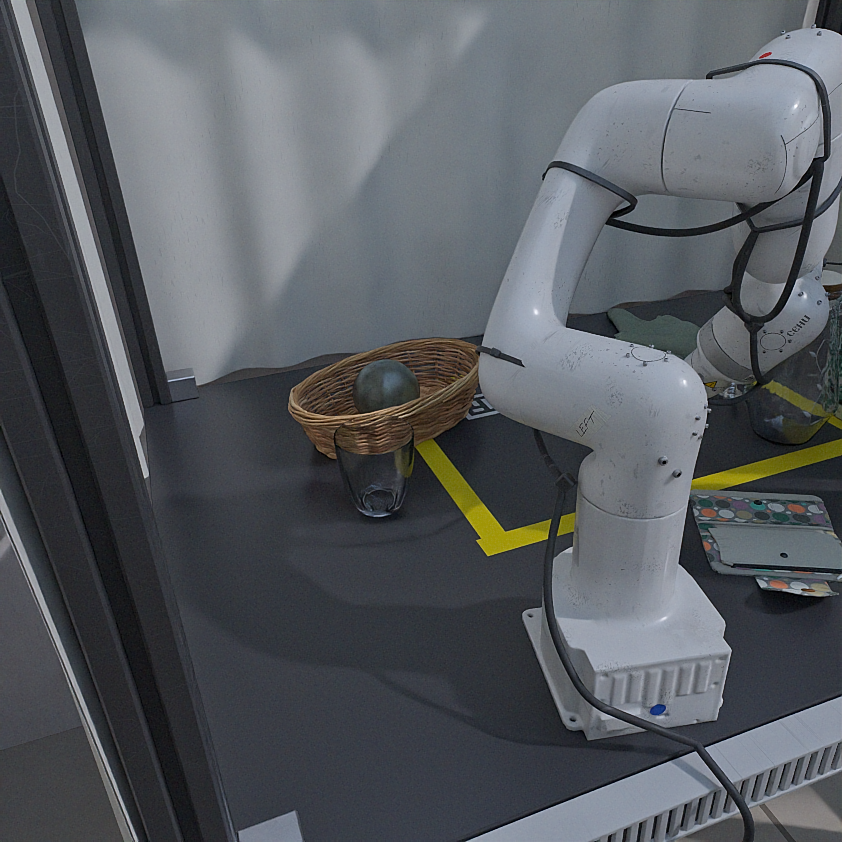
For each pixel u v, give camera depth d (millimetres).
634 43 1154
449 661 637
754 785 557
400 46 1051
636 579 544
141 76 945
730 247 1381
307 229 1125
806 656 628
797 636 647
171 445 986
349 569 749
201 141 1021
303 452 955
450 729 578
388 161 1123
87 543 312
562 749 559
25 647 1337
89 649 333
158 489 894
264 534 806
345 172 1090
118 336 967
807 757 559
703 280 1412
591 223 572
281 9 982
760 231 607
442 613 688
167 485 901
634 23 1138
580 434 517
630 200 557
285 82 1023
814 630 653
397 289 1223
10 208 246
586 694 533
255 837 473
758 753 554
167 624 342
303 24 993
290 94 1032
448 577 731
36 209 248
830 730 569
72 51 866
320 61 1016
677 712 563
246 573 750
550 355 522
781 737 565
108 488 302
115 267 984
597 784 534
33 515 318
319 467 921
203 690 623
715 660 542
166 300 1072
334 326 1209
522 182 1211
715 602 687
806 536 752
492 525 801
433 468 907
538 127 1180
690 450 497
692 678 547
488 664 633
